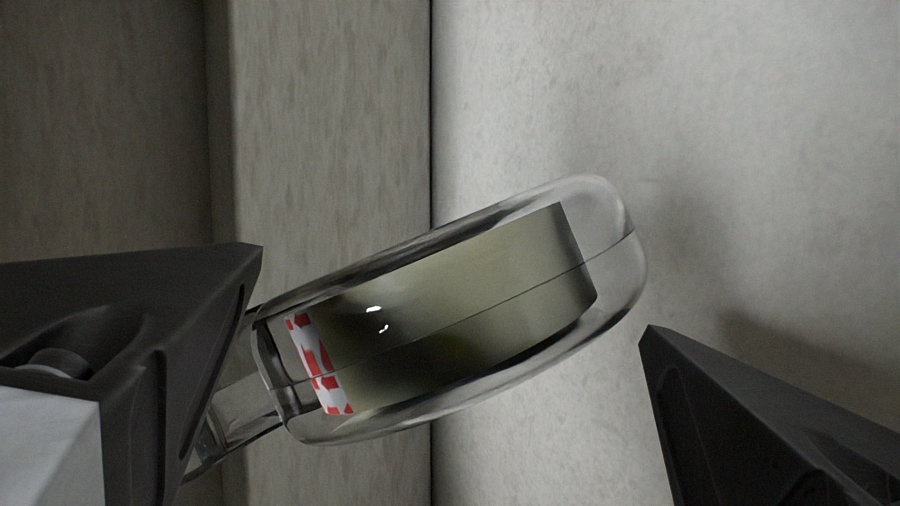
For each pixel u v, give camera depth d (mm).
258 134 275
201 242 321
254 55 271
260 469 290
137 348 64
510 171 262
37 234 288
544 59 239
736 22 171
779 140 162
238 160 272
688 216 187
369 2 292
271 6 272
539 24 241
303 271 290
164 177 310
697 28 181
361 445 312
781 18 160
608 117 213
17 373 55
